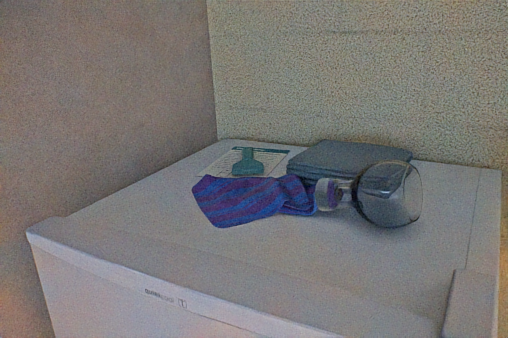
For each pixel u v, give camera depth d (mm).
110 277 573
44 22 743
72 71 805
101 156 894
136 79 952
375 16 949
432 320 449
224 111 1228
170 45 1035
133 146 971
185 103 1116
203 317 506
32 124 749
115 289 579
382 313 457
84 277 614
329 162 832
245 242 641
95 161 882
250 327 473
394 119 1006
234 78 1176
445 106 943
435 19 895
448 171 875
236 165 932
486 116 911
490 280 487
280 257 599
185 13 1068
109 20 865
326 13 998
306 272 562
